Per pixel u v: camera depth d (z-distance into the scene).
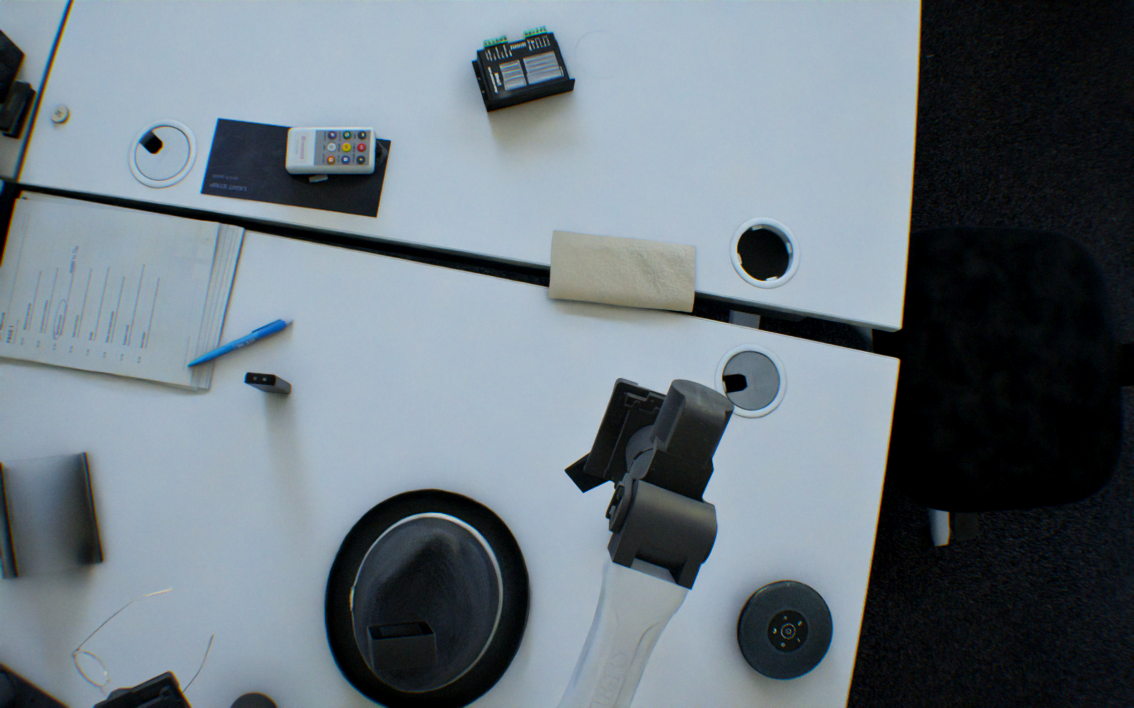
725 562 1.216
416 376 1.219
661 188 1.270
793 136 1.296
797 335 2.012
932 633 1.947
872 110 1.311
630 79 1.288
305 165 1.206
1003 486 1.497
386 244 1.311
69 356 1.181
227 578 1.165
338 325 1.220
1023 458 1.504
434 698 1.161
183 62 1.244
